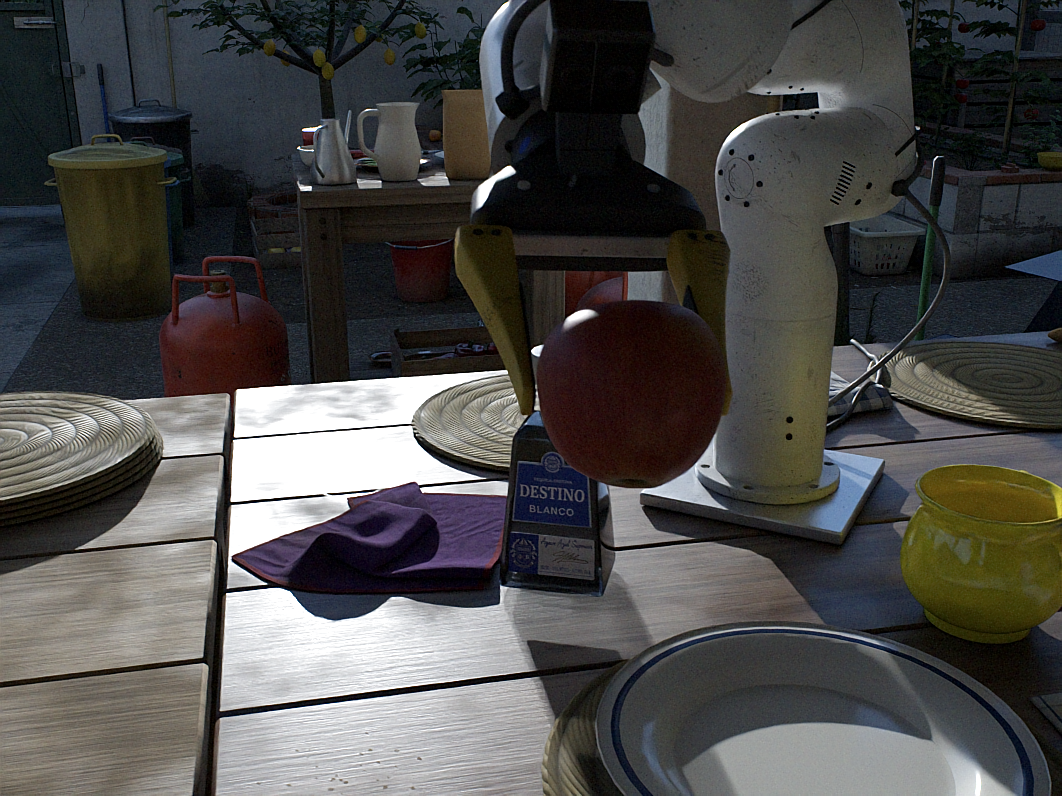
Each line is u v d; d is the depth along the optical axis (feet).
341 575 2.860
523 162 1.675
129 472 3.401
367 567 2.836
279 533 3.094
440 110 22.297
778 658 2.369
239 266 17.172
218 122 21.500
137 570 2.900
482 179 8.774
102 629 2.632
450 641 2.574
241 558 2.949
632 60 1.537
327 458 3.592
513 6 1.968
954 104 19.917
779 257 2.980
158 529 3.121
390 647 2.552
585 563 2.718
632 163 1.695
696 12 1.897
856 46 2.978
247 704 2.351
